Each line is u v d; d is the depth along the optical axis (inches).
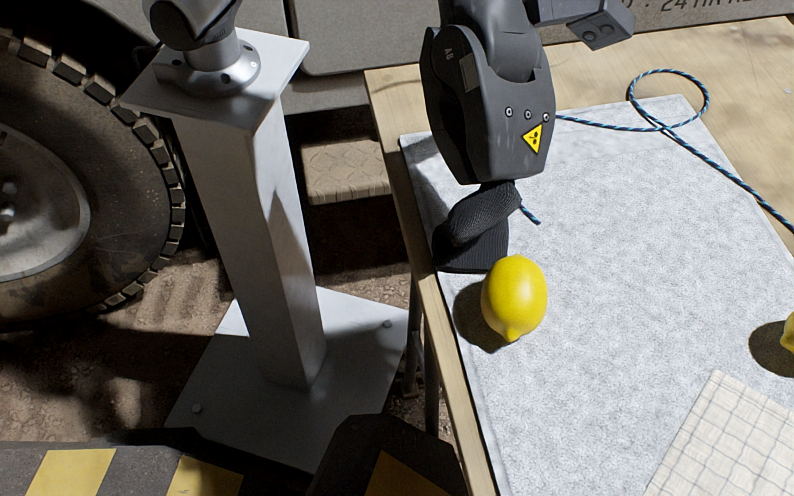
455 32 20.65
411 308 41.98
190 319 60.40
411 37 43.26
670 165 27.34
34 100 41.56
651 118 28.69
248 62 32.53
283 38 34.65
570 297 23.64
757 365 22.04
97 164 46.61
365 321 59.52
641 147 27.96
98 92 42.56
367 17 41.54
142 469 40.34
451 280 24.11
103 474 40.15
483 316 23.21
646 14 45.38
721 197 26.31
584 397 21.43
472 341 22.64
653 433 20.71
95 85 42.13
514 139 20.94
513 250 24.88
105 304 59.67
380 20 41.88
